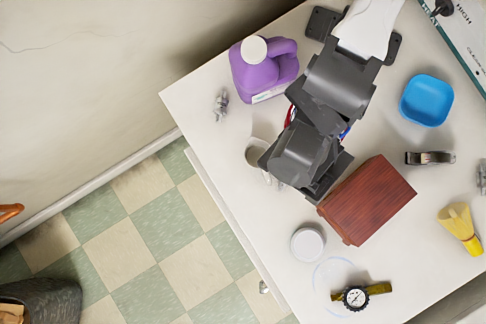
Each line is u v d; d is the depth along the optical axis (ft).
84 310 6.157
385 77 3.234
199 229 6.204
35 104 3.102
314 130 1.749
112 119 4.261
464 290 3.496
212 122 3.233
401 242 3.154
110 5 2.539
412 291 3.130
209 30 3.661
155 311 6.140
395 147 3.199
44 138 3.736
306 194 2.121
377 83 3.232
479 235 3.148
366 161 3.122
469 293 3.403
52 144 3.962
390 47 3.210
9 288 5.099
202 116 3.237
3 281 6.201
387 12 1.679
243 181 3.201
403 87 3.227
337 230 3.021
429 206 3.167
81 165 5.046
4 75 2.568
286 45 2.654
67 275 6.192
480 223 3.154
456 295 3.497
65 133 3.902
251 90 2.787
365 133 3.209
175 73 4.109
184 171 6.261
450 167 3.183
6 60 2.449
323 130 1.742
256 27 4.231
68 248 6.217
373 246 3.155
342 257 3.152
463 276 3.131
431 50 3.241
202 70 3.260
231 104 3.240
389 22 1.675
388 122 3.212
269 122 3.226
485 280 3.446
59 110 3.410
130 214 6.234
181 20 3.212
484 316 3.111
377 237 3.159
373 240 3.158
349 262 3.149
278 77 2.821
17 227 5.853
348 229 2.834
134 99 4.112
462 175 3.178
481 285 3.409
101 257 6.201
